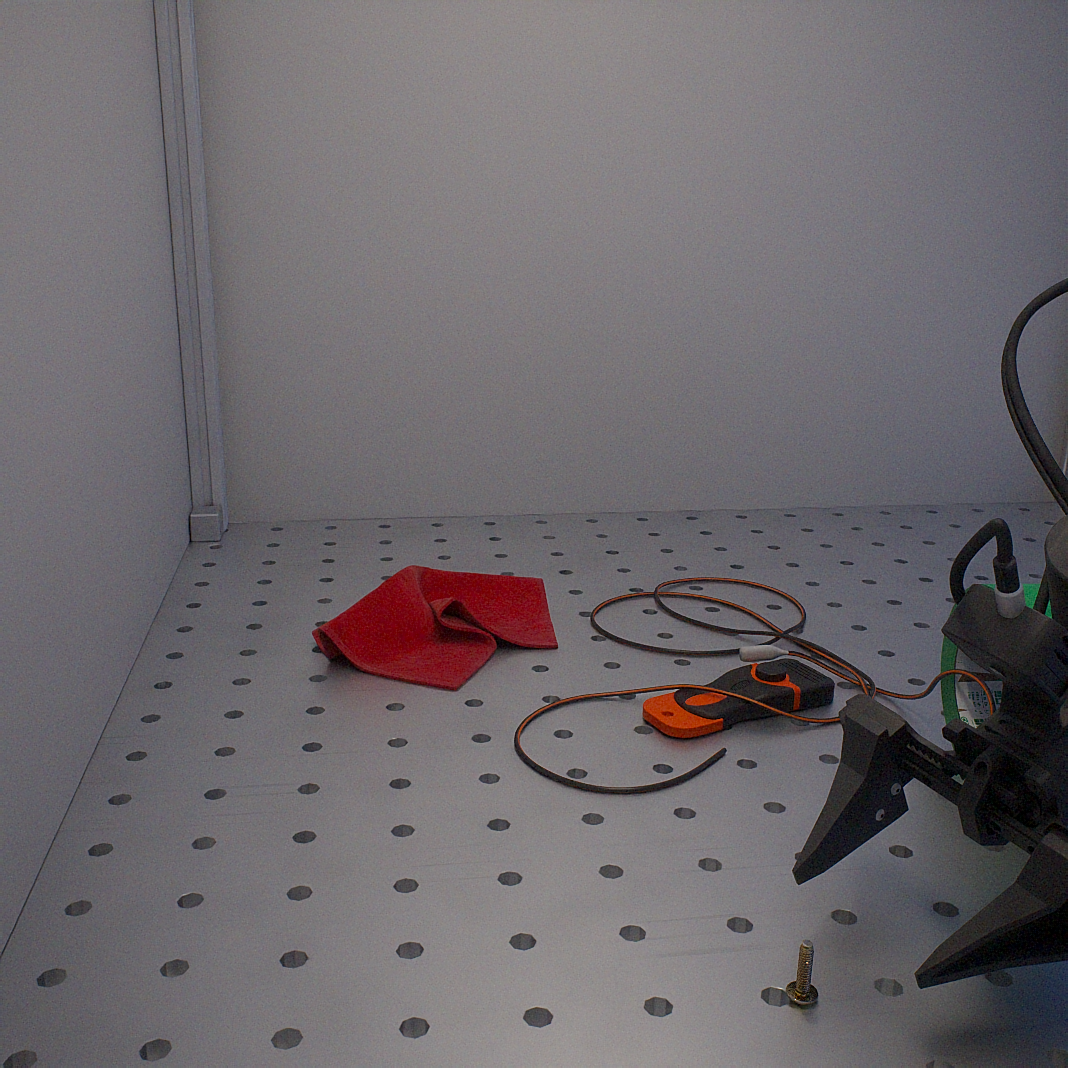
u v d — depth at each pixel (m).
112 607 0.761
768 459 1.206
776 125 1.103
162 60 0.986
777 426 1.197
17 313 0.572
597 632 0.894
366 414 1.133
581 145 1.084
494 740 0.724
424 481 1.162
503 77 1.056
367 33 1.029
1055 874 0.466
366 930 0.543
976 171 1.144
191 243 1.041
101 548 0.735
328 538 1.105
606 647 0.866
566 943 0.536
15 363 0.567
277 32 1.019
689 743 0.724
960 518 1.202
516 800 0.656
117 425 0.792
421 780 0.676
